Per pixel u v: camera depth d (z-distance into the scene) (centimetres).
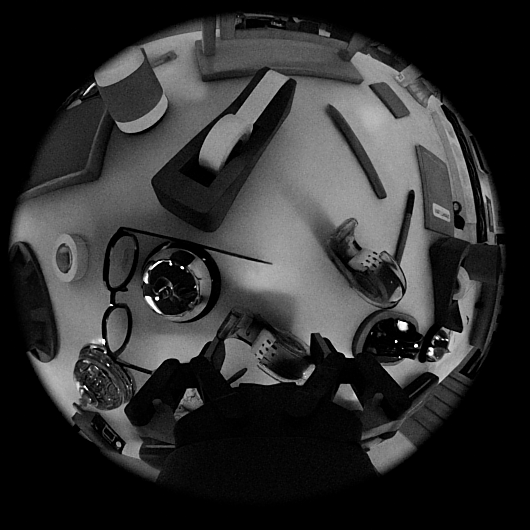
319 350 12.5
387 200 21.2
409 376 24.7
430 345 22.5
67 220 15.9
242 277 19.3
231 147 13.1
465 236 25.3
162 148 17.2
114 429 17.8
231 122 12.1
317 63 17.0
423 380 23.4
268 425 6.2
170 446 16.5
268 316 19.9
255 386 9.1
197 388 10.8
